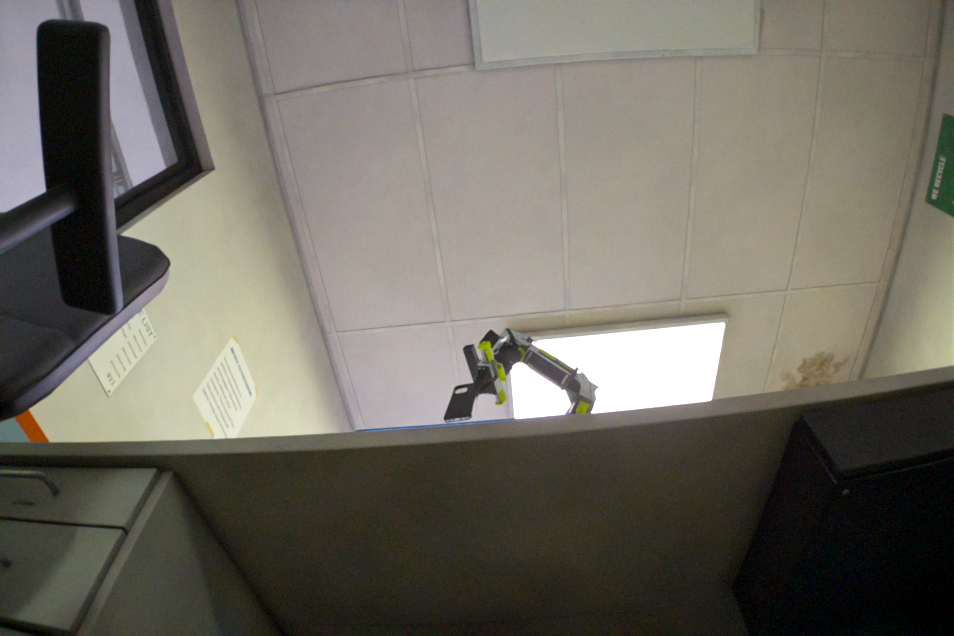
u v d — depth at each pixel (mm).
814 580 606
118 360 1176
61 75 298
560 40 1940
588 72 2062
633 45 1940
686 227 2419
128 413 1195
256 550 732
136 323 1261
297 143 2225
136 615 515
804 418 568
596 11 1876
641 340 2681
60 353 475
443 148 2242
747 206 2353
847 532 550
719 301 2629
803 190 2298
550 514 673
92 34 287
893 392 568
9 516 566
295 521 689
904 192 2268
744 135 2176
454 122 2182
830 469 517
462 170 2294
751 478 642
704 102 2108
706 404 599
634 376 2805
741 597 748
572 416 614
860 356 2816
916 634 811
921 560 605
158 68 1497
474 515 674
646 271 2545
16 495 600
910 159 2176
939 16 1802
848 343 2766
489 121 2179
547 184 2324
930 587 655
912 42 1884
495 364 1403
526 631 850
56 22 282
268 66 2043
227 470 638
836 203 2324
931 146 2082
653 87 2085
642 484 643
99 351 1110
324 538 708
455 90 2111
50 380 459
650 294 2613
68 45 288
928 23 1826
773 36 1939
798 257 2486
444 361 2839
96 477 626
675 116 2146
